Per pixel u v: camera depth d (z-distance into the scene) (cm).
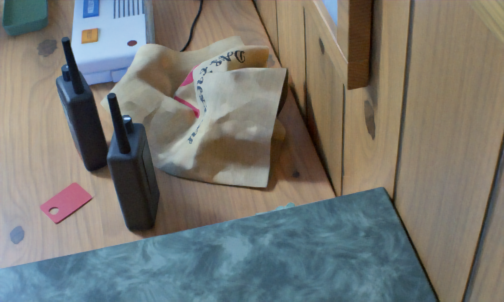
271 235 62.7
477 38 41.2
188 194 88.1
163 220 85.6
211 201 87.1
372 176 70.0
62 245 83.9
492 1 33.6
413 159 57.2
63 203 88.1
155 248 62.5
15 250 83.8
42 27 113.7
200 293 59.1
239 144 87.3
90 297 59.4
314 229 62.8
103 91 102.5
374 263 59.9
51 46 111.1
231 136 86.9
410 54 52.8
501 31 33.4
